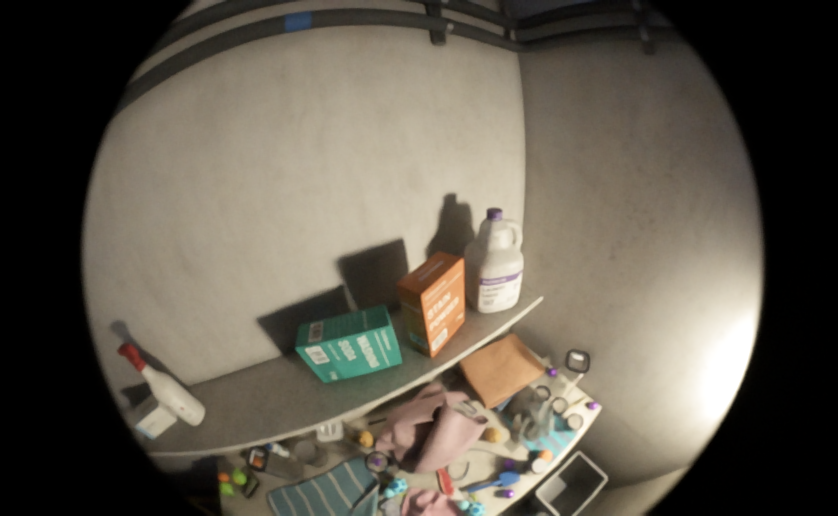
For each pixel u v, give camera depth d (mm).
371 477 548
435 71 426
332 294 537
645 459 331
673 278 335
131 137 120
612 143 401
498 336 1099
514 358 856
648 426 374
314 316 532
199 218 298
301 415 359
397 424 692
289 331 507
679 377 295
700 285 252
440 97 464
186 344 338
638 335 462
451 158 555
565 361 664
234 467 444
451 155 551
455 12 356
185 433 215
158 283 262
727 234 159
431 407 702
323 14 212
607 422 583
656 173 317
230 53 192
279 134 333
